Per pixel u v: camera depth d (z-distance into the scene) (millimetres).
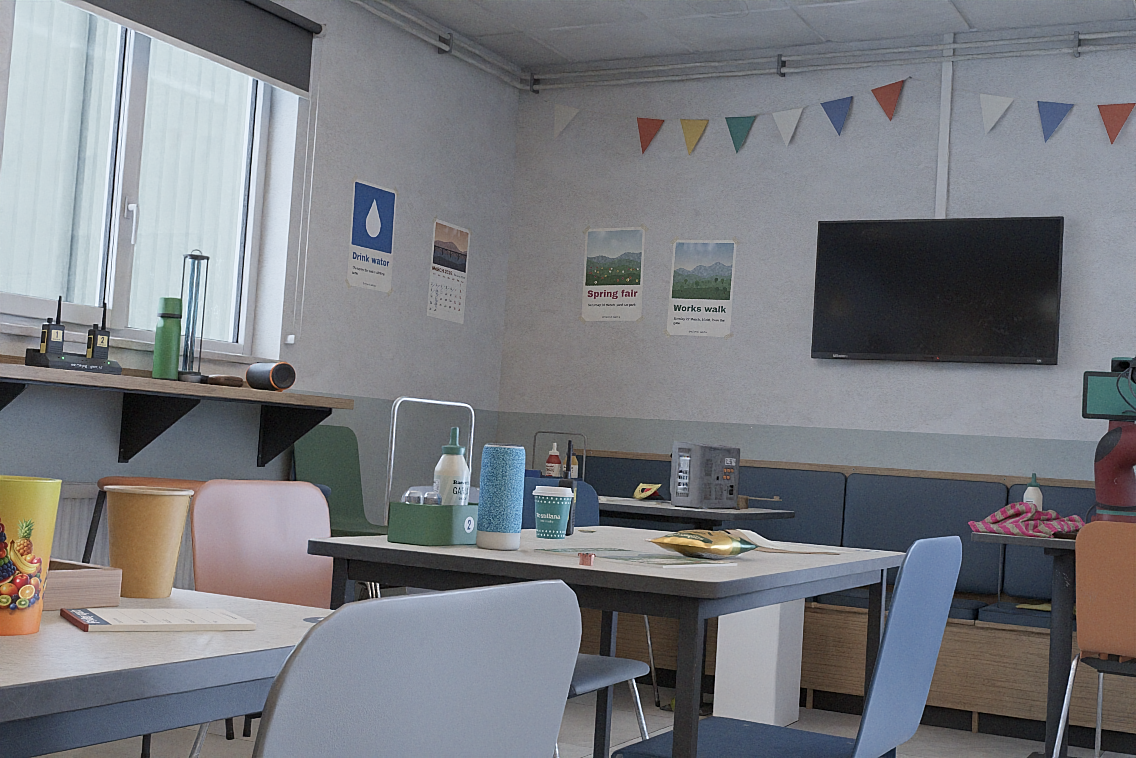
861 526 5708
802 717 5199
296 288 5209
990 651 5079
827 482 5799
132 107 4647
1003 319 5500
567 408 6432
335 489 5363
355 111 5551
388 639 910
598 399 6364
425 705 967
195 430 4808
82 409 4362
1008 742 4964
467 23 6042
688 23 5848
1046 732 4653
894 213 5814
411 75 5886
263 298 5239
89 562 4097
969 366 5627
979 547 5488
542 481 4928
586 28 6008
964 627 5127
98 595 1351
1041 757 4691
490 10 5866
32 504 1151
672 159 6291
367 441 5689
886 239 5736
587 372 6400
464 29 6133
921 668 2354
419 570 2351
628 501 5403
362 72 5584
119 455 4496
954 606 5137
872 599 3099
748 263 6088
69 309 4437
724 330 6112
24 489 1146
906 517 5633
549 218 6552
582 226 6470
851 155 5917
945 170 5714
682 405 6176
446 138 6136
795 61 6063
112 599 1364
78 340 4314
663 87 6339
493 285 6526
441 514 2444
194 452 4807
